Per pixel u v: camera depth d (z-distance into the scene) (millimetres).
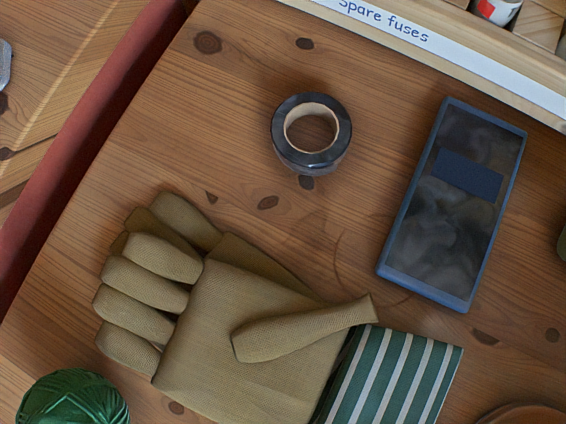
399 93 318
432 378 244
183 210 295
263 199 302
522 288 282
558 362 269
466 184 286
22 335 285
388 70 323
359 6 211
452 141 294
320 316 251
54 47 270
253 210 301
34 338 285
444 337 277
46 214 346
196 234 291
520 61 187
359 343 252
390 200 299
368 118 314
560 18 188
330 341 254
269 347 249
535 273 284
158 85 326
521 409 249
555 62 182
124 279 271
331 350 253
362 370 246
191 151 312
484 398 266
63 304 290
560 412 247
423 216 282
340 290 286
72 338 284
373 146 309
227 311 260
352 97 318
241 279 266
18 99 262
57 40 271
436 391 242
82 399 226
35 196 322
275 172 307
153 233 292
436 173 288
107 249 298
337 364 264
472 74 216
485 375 270
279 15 337
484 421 254
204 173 308
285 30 333
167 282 271
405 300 283
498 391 267
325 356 252
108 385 246
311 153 293
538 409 248
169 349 258
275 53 329
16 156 258
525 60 185
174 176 308
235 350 252
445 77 320
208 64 329
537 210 294
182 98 323
